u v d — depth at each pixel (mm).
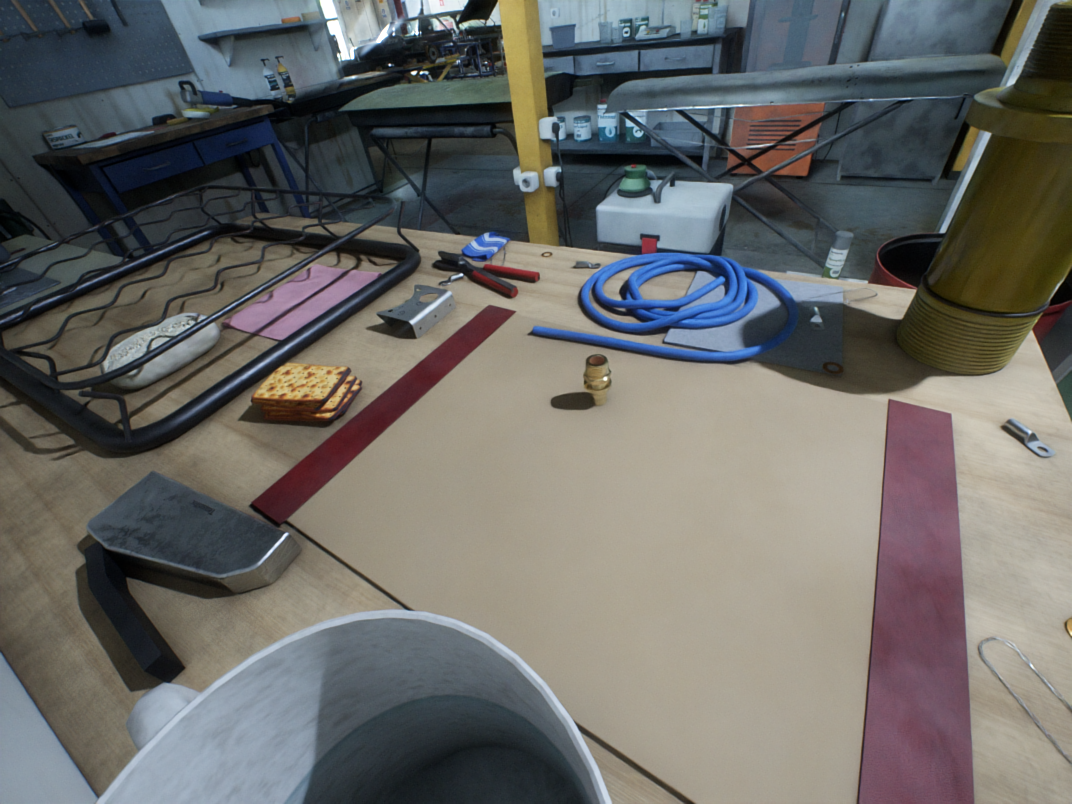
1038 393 381
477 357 509
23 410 541
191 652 295
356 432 435
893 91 1606
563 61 3446
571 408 428
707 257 598
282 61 3311
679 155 2095
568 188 3639
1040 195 313
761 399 408
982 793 203
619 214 1773
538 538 328
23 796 201
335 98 3028
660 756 225
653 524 326
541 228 1958
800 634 260
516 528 336
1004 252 342
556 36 3457
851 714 229
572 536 326
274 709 123
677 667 255
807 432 373
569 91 2165
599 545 318
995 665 240
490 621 286
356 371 522
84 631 314
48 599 337
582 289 591
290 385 457
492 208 3476
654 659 259
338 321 599
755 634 263
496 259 713
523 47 1537
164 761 102
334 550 339
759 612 272
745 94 1832
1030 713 221
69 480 436
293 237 861
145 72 2643
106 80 2504
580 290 606
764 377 430
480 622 287
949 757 210
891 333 465
